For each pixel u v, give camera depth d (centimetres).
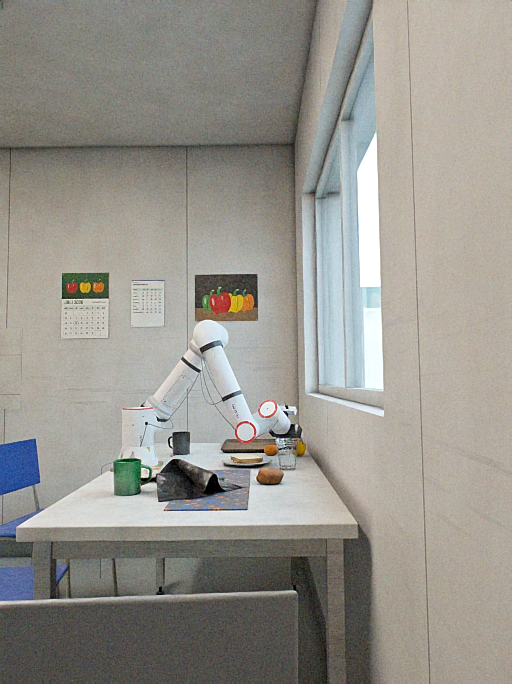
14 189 348.5
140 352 340.5
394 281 99.4
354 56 171.1
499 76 55.8
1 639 68.1
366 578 128.6
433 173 76.9
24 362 340.4
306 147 267.2
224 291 342.5
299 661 205.7
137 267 344.4
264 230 345.7
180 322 341.8
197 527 122.1
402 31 92.1
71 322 341.6
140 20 227.7
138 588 279.7
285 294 342.7
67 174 349.1
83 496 153.7
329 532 121.9
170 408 215.0
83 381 339.4
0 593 158.3
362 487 132.3
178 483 156.1
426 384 81.2
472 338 63.6
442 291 73.7
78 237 346.0
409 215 89.2
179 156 349.5
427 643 82.1
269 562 317.2
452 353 70.2
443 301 73.4
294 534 121.9
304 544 125.4
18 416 338.0
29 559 327.3
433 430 78.2
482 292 60.6
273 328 341.2
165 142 344.7
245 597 70.0
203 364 214.9
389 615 106.1
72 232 346.3
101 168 349.2
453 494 70.4
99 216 347.0
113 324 341.9
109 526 122.3
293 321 341.4
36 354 340.8
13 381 339.5
